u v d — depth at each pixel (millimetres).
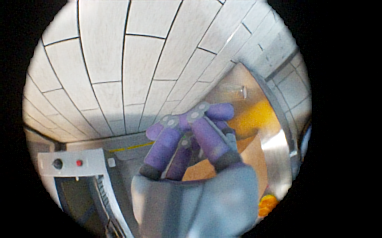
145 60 255
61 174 192
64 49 122
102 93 301
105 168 287
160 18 161
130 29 164
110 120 490
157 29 184
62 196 162
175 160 122
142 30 176
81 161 257
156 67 294
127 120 558
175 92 457
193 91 501
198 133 87
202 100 606
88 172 252
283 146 198
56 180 178
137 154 744
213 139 71
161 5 134
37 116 203
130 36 179
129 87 329
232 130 115
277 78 623
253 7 127
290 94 509
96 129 527
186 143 136
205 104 112
